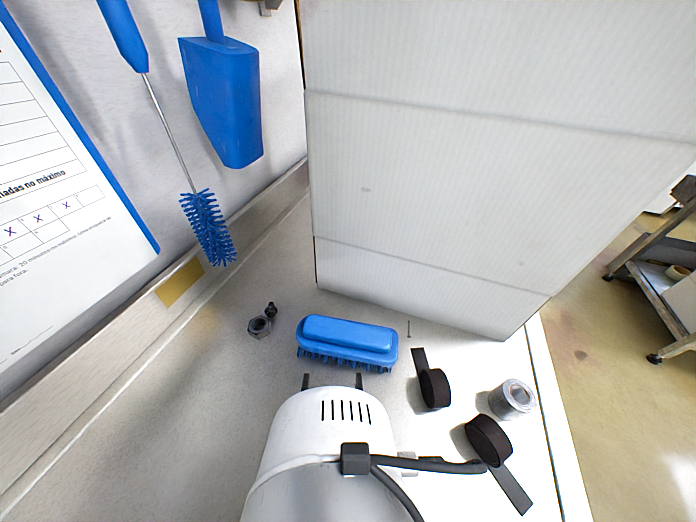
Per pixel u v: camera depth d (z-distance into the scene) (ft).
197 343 1.404
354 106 0.912
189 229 1.547
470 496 1.008
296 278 1.791
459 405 1.249
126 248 1.045
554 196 0.903
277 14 1.773
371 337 1.255
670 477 3.156
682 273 4.909
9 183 0.703
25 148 0.714
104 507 0.930
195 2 1.227
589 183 0.844
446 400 1.141
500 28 0.668
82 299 0.944
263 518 0.294
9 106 0.668
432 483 1.030
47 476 0.981
